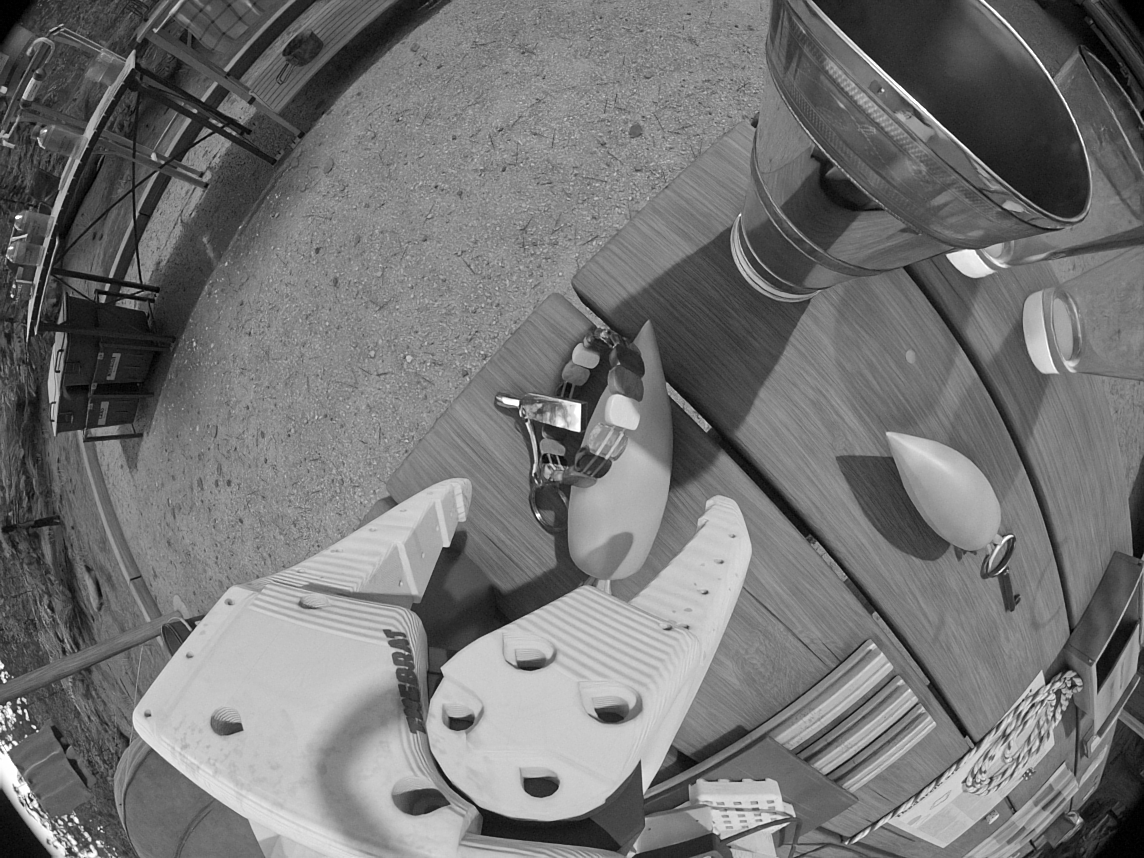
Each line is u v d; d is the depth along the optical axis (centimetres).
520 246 96.5
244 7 44.3
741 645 19.4
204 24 39.0
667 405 16.6
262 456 112.4
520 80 95.5
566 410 17.6
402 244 101.8
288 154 109.4
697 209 19.1
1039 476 15.6
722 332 19.2
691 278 19.3
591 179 93.7
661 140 90.6
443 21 98.9
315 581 5.9
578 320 20.2
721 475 19.4
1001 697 15.5
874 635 18.1
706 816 13.4
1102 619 10.4
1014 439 16.7
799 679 18.8
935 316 17.1
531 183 96.0
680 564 7.1
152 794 80.4
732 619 19.4
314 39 82.1
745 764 16.8
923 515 15.5
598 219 93.9
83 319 78.1
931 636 17.3
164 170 90.7
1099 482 13.6
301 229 107.8
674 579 6.7
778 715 18.7
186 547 125.3
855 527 18.3
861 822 17.6
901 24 5.3
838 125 5.5
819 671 18.6
